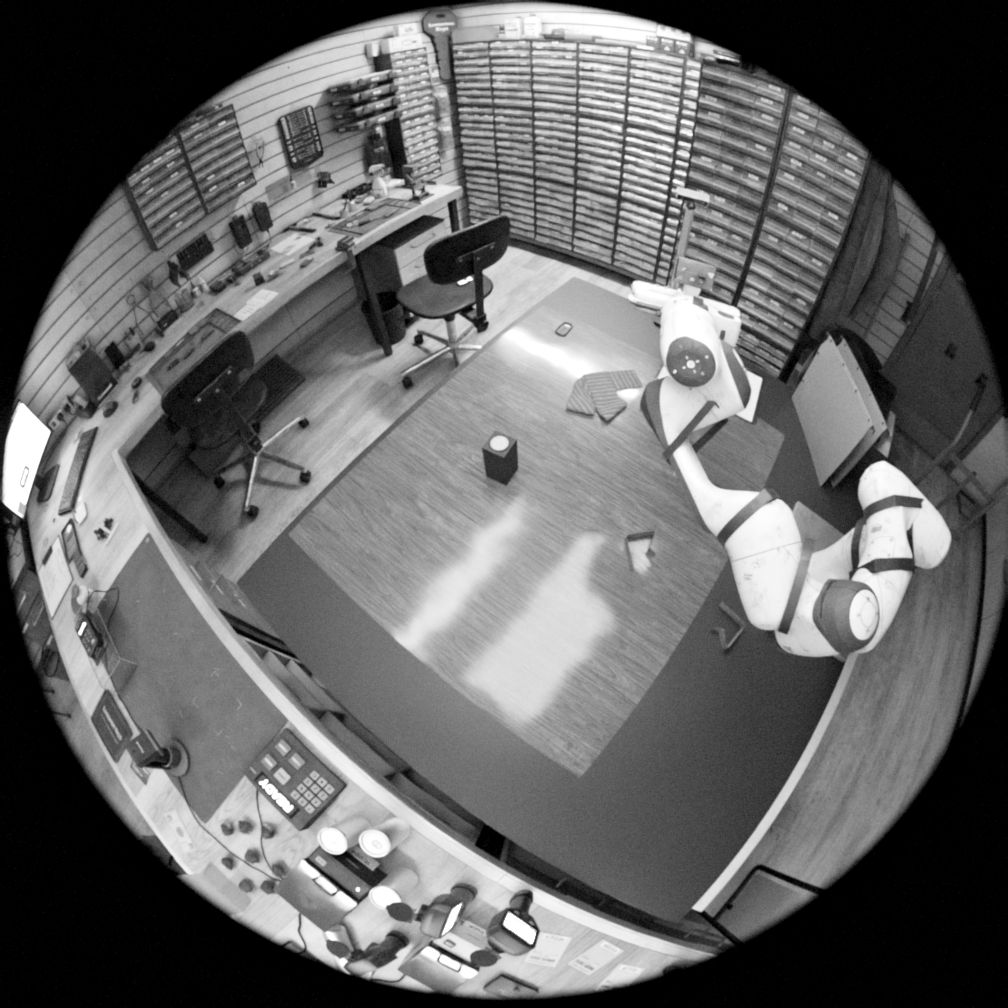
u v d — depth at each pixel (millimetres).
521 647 886
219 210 1580
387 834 619
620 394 1194
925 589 1659
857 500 1007
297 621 922
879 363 1225
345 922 593
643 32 1220
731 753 743
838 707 1459
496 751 784
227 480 2168
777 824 1240
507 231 1663
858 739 1360
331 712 1216
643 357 1264
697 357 538
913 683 1427
